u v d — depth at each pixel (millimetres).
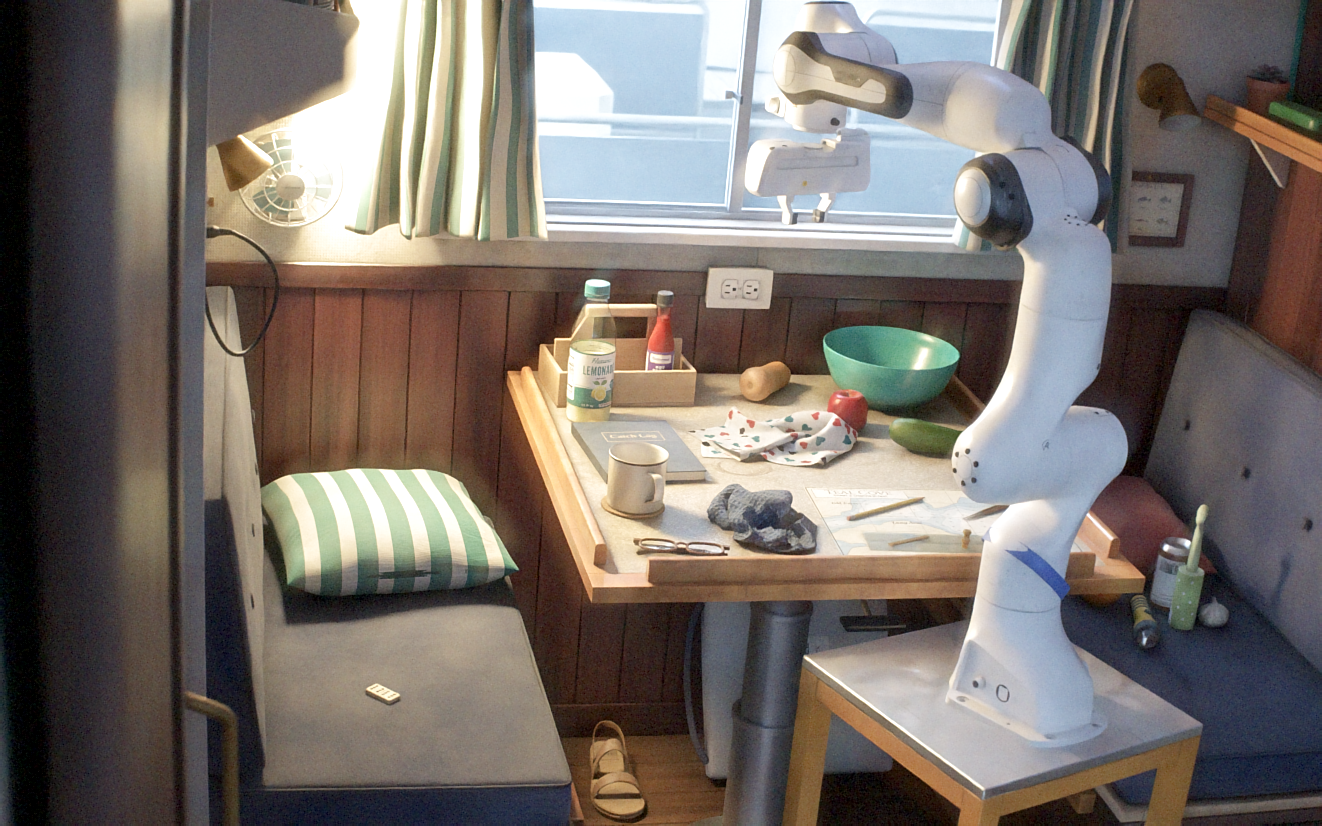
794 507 2928
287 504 3180
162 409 1255
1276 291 3495
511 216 3233
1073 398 2361
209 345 2942
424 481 3276
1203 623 3257
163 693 1257
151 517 1087
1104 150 3383
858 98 2528
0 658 682
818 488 3008
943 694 2529
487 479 3491
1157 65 3481
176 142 1312
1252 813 2901
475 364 3412
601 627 3641
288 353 3333
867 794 3593
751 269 3429
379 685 2797
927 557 2713
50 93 595
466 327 3386
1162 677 3085
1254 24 3504
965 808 2336
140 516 953
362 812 2584
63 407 631
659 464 2820
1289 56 3541
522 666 2940
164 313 1270
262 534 3024
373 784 2582
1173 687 3060
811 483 3027
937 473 3115
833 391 3454
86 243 614
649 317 3317
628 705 3703
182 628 1462
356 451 3420
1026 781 2340
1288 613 3191
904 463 3145
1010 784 2325
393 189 3239
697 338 3484
